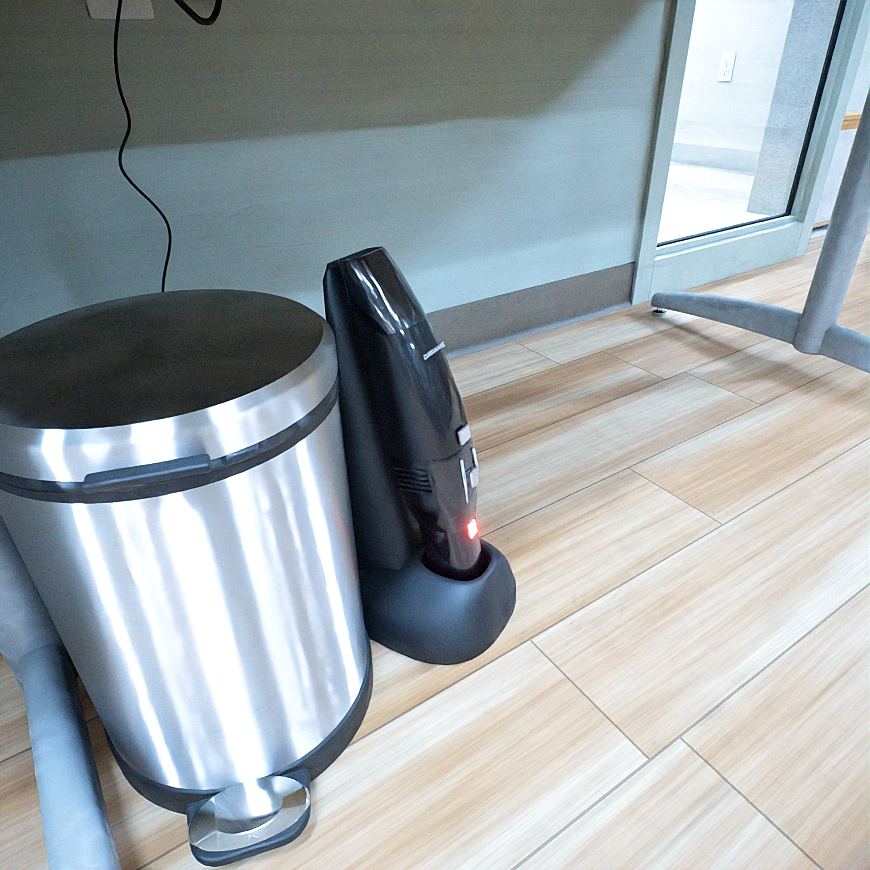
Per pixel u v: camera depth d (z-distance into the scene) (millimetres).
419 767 515
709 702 562
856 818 475
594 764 515
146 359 370
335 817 483
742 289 1516
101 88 733
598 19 1069
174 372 354
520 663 601
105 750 533
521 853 459
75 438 307
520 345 1251
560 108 1104
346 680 506
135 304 456
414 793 497
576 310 1346
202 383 344
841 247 1009
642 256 1378
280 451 361
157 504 333
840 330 1065
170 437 315
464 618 587
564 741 532
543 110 1086
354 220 980
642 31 1131
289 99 852
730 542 743
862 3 1434
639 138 1239
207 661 399
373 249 513
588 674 589
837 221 1001
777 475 857
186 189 829
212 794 466
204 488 339
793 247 1710
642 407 1026
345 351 525
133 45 732
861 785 496
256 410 337
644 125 1232
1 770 519
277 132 862
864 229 993
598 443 935
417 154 991
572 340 1268
